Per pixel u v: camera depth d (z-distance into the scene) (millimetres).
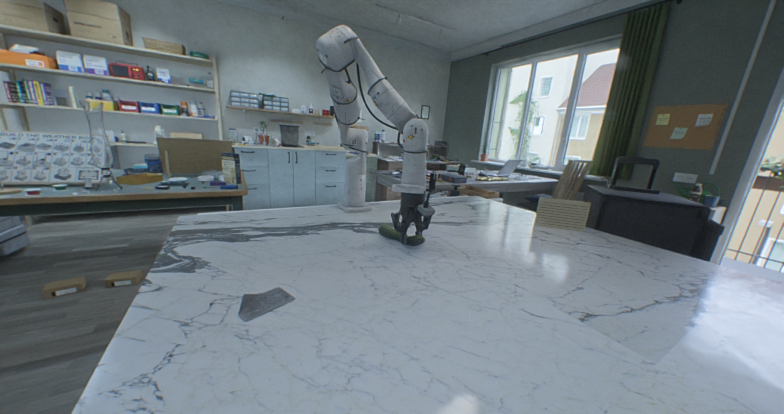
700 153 2512
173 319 458
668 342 489
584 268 771
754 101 2233
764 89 2187
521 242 943
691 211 1078
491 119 4667
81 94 2980
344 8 3611
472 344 450
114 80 2942
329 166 3971
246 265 653
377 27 4164
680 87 2593
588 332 500
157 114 3057
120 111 2904
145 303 493
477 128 4784
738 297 669
